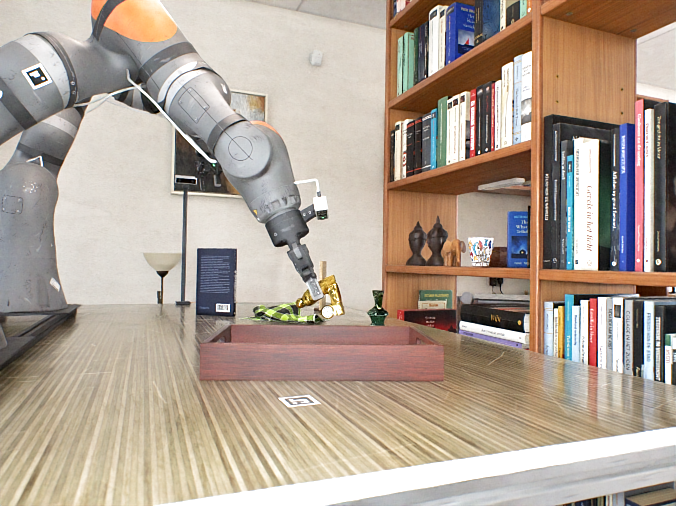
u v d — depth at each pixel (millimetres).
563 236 1156
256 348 813
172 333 1313
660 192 943
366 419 622
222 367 810
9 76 866
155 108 1664
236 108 3006
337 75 3298
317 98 3243
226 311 1728
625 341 1003
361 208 3348
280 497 432
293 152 3178
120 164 2803
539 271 1210
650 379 953
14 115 890
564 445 549
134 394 718
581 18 1238
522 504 539
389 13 1994
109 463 476
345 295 3296
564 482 574
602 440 569
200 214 2960
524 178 1666
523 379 855
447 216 2080
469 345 1203
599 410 679
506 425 608
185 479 444
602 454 569
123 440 536
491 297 2488
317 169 3236
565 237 1151
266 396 720
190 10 2956
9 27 2615
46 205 1468
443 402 705
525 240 1620
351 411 655
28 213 1435
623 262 1009
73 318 1599
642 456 606
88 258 2736
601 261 1071
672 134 945
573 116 1262
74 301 2708
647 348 960
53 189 1496
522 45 1396
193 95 939
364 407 674
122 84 1053
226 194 2971
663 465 628
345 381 818
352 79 3337
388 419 624
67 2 2717
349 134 3323
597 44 1296
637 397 750
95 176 2755
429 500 497
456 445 539
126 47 968
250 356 813
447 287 2075
